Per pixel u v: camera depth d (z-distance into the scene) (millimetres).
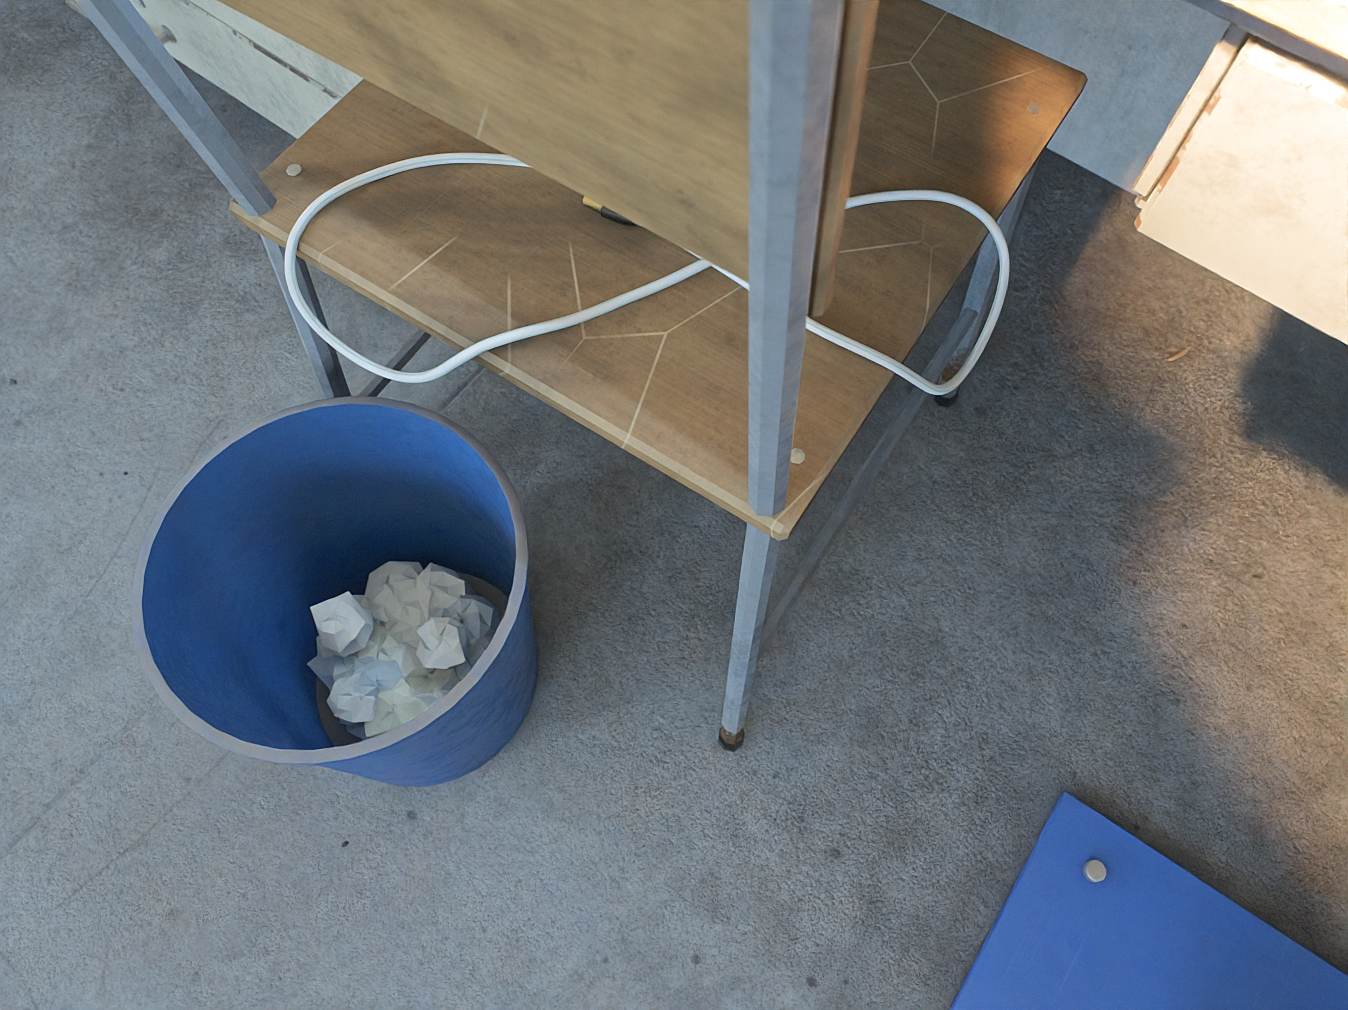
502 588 990
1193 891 895
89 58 1297
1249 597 1024
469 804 926
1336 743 965
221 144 578
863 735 959
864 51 249
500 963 872
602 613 1003
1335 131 360
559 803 928
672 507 1052
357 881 897
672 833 919
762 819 925
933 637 1000
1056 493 1067
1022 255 1195
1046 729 965
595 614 1002
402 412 756
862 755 951
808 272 324
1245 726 970
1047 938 877
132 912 883
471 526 896
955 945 885
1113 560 1037
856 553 1035
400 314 622
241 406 1091
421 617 903
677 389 591
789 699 971
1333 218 385
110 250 1173
